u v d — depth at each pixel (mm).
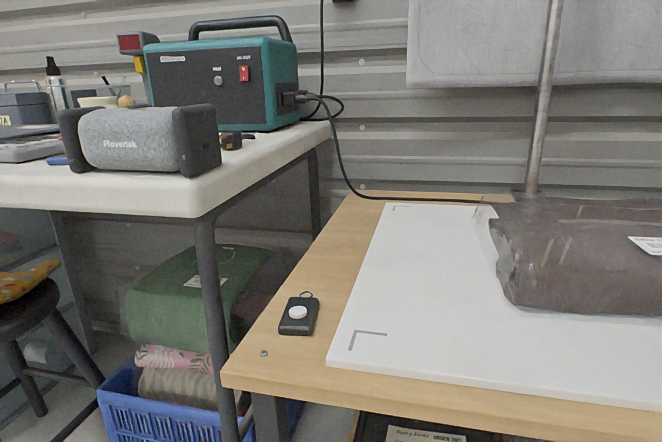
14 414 1074
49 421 1059
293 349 373
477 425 301
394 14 878
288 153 691
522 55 783
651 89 809
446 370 327
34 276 793
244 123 757
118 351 1332
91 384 906
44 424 1050
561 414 292
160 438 806
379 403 317
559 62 777
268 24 831
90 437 1007
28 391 1012
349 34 914
